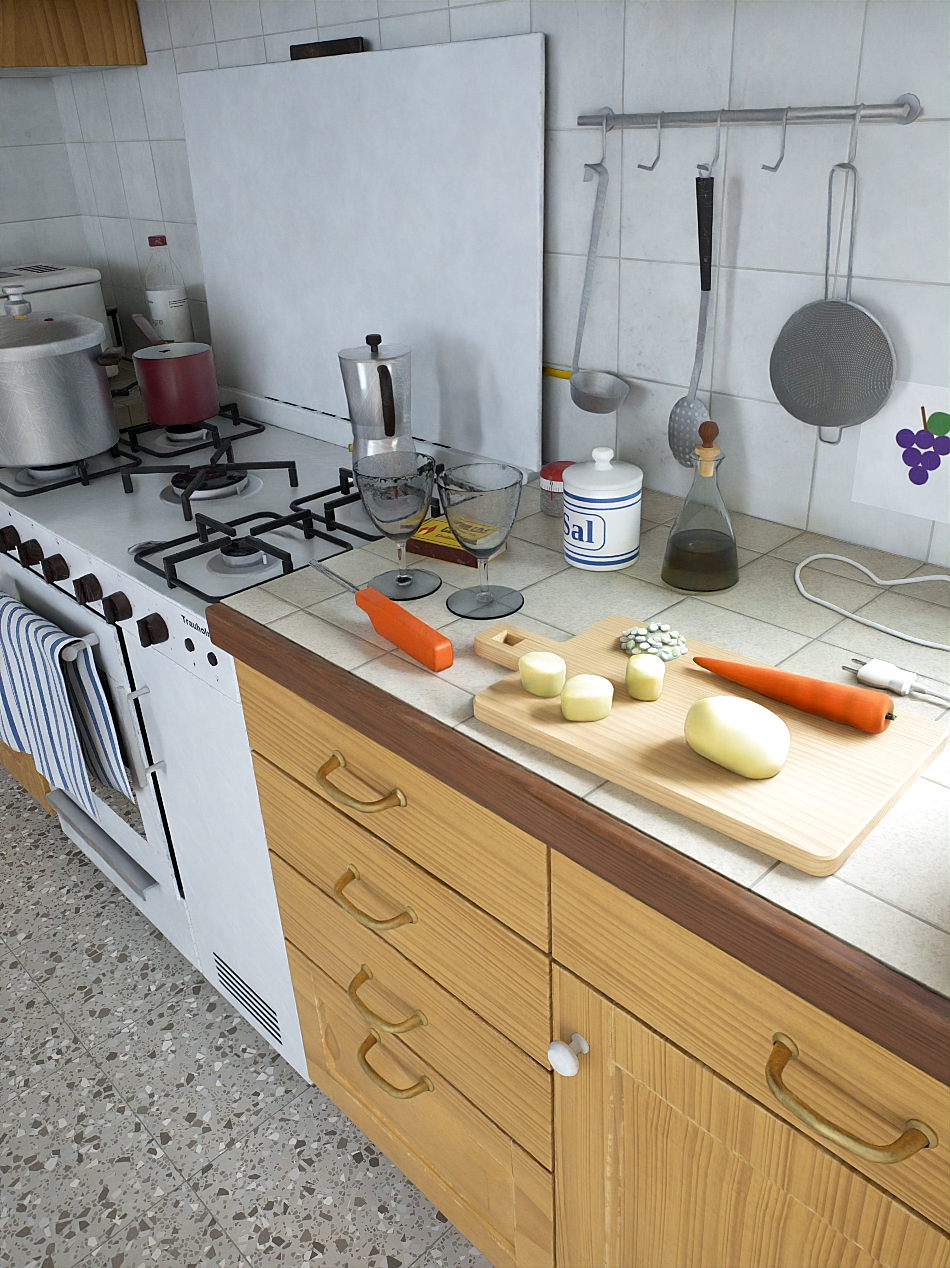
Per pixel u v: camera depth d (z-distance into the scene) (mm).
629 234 1276
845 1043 681
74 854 2166
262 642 1055
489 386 1489
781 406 1206
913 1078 648
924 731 817
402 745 920
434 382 1574
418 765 912
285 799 1212
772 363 1112
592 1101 945
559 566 1184
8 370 1544
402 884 1069
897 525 1153
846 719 818
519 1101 1051
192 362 1769
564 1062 896
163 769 1521
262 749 1209
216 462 1634
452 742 867
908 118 990
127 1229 1427
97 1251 1401
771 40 1063
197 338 2153
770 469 1248
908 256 1040
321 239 1663
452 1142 1216
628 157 1238
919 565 1139
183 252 2071
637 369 1341
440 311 1513
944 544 1121
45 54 1796
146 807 1616
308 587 1165
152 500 1583
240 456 1766
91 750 1616
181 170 1968
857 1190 724
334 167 1582
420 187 1460
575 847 783
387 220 1533
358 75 1478
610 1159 961
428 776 952
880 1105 678
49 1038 1732
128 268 2266
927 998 601
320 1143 1532
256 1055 1681
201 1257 1387
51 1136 1564
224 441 1705
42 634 1481
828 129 1053
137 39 1895
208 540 1422
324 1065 1444
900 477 1130
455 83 1350
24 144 2216
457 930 1018
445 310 1505
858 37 1001
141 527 1480
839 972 630
